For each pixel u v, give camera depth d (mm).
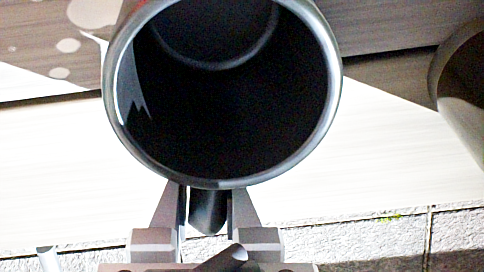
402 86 300
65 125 315
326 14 282
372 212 1015
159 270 156
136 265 174
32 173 331
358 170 327
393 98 304
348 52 291
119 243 1064
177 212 213
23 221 349
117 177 332
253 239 182
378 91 302
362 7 280
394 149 319
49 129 316
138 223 348
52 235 354
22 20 286
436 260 1068
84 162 327
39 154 325
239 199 213
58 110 310
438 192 333
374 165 325
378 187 332
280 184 332
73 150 323
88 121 314
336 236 1044
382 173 327
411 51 298
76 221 348
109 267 174
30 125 315
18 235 354
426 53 294
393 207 339
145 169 328
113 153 323
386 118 310
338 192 334
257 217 201
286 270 167
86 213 345
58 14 284
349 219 1028
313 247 1058
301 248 1059
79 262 1084
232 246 152
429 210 1014
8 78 302
